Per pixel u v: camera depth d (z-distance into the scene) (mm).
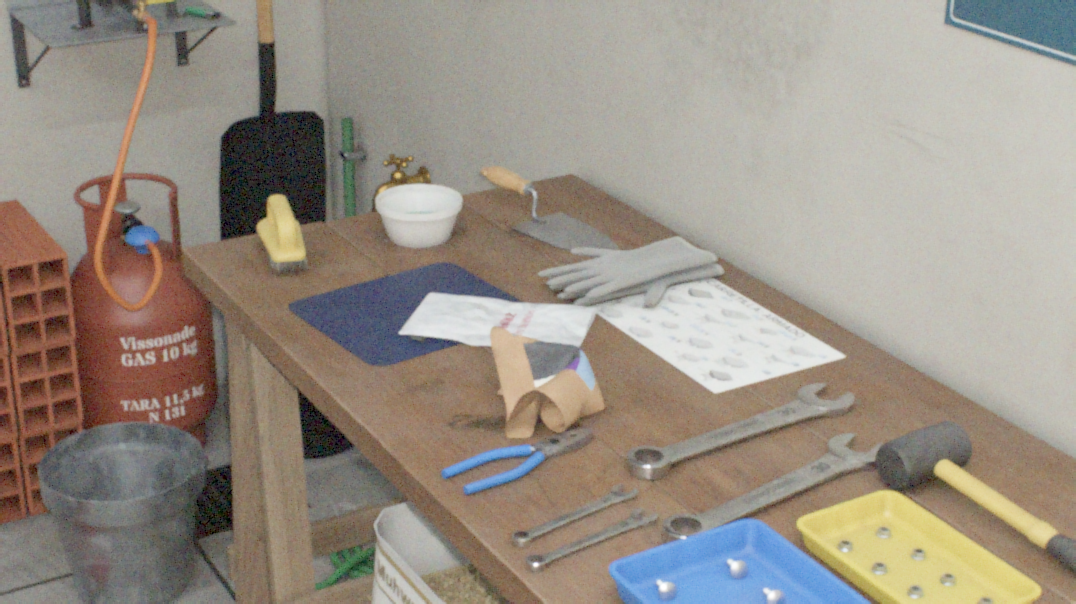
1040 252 1924
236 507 2608
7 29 3258
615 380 2082
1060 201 1882
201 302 3359
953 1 1962
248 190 3609
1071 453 1945
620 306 2287
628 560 1646
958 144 2005
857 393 2059
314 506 3321
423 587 2214
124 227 3294
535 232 2525
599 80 2681
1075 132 1843
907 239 2118
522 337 1987
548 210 2620
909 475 1816
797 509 1805
